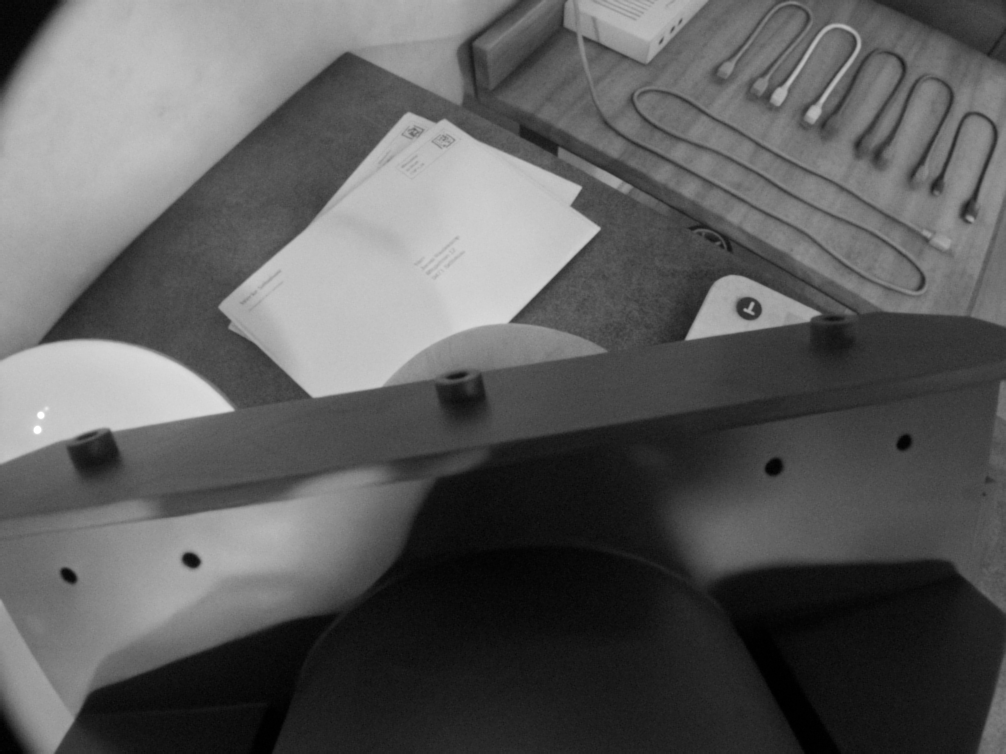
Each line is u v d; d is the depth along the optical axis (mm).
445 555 56
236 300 377
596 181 437
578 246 408
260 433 52
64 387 290
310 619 57
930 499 61
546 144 729
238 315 373
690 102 656
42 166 311
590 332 391
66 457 53
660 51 690
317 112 452
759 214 606
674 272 411
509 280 394
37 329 368
